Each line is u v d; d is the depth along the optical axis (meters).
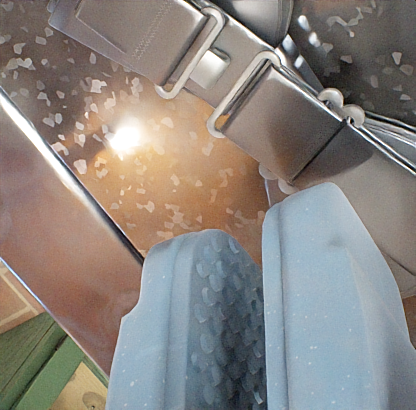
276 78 0.141
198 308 0.102
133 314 0.106
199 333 0.101
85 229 0.208
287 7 0.146
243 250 0.128
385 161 0.143
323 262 0.093
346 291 0.088
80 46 0.176
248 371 0.112
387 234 0.152
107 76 0.178
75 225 0.208
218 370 0.102
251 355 0.115
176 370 0.095
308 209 0.101
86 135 0.190
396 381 0.089
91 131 0.189
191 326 0.100
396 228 0.150
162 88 0.153
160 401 0.092
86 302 0.224
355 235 0.108
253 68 0.143
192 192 0.188
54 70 0.183
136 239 0.203
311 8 0.152
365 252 0.110
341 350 0.082
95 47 0.162
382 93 0.156
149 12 0.146
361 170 0.146
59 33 0.176
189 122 0.177
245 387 0.108
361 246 0.109
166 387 0.094
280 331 0.090
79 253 0.214
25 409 1.324
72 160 0.196
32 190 0.207
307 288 0.091
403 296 0.172
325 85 0.160
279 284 0.095
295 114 0.144
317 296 0.089
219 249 0.117
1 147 0.202
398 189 0.145
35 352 1.435
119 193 0.196
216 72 0.146
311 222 0.099
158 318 0.102
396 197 0.147
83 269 0.217
